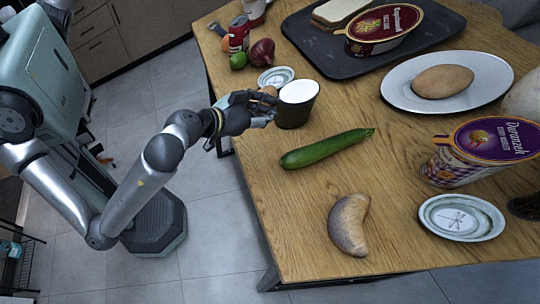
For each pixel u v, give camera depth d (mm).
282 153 585
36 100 545
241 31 687
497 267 944
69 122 668
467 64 479
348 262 442
